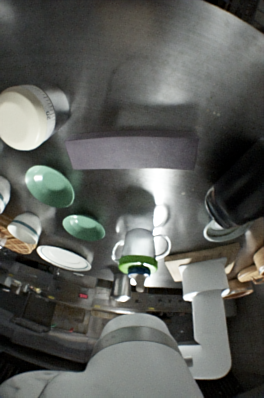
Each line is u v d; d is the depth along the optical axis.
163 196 0.222
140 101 0.135
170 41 0.091
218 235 0.256
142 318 0.127
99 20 0.081
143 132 0.151
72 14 0.076
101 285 2.194
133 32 0.089
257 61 0.082
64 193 0.229
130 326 0.095
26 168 0.210
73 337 1.610
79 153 0.162
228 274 0.453
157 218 0.259
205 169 0.181
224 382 1.079
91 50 0.102
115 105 0.141
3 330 1.353
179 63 0.104
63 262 0.469
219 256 0.311
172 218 0.255
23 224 0.252
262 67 0.085
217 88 0.113
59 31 0.087
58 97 0.121
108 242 0.337
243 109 0.120
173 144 0.143
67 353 1.417
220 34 0.076
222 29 0.072
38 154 0.191
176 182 0.201
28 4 0.062
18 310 1.579
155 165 0.163
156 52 0.100
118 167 0.171
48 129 0.118
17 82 0.121
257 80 0.095
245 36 0.070
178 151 0.148
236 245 0.288
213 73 0.104
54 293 1.306
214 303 0.266
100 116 0.150
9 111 0.092
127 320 0.124
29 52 0.099
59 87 0.128
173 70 0.110
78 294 1.364
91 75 0.120
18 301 1.671
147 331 0.088
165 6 0.068
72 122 0.157
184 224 0.263
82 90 0.131
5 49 0.092
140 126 0.154
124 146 0.152
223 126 0.139
